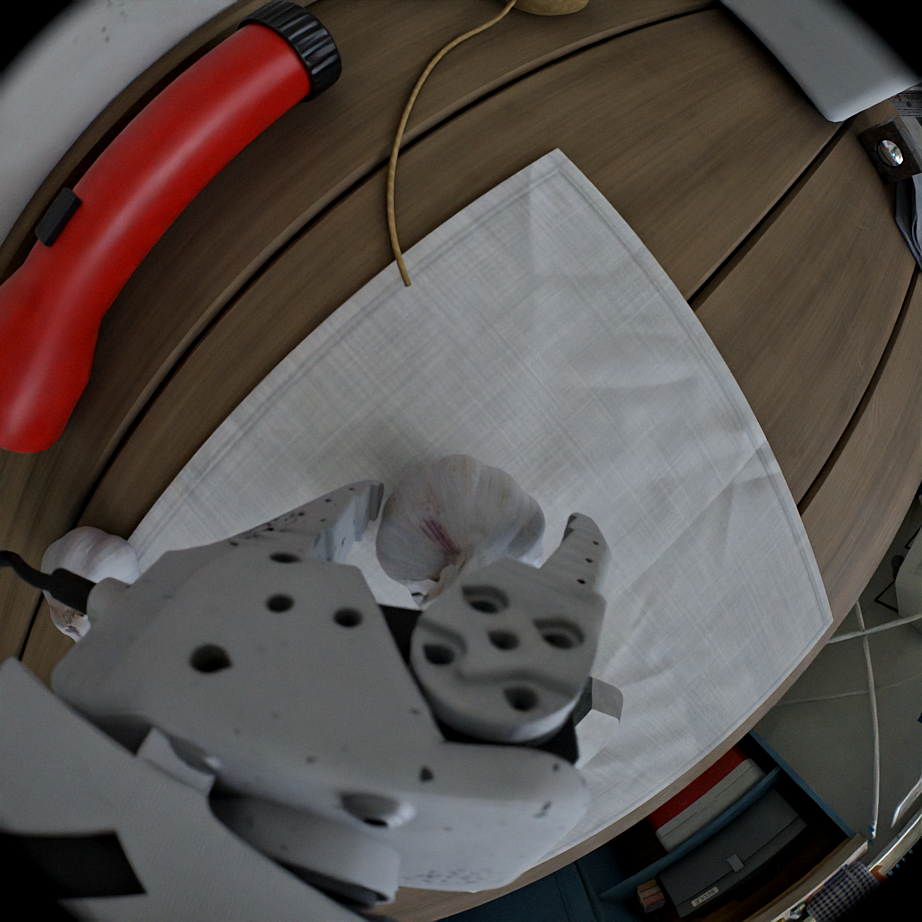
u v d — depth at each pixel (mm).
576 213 136
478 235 134
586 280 140
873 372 163
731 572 163
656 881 713
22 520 129
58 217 71
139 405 133
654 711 171
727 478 156
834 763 735
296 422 137
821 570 174
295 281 132
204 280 128
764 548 164
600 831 186
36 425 94
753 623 170
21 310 76
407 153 129
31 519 130
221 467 136
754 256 147
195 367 132
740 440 155
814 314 153
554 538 152
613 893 696
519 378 142
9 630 134
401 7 115
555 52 126
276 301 132
